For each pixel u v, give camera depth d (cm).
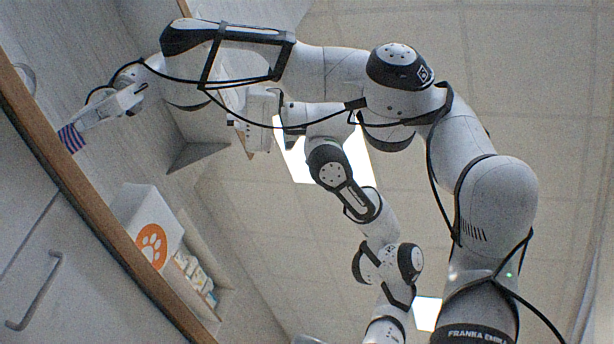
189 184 151.6
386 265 143.5
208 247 367.4
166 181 141.9
